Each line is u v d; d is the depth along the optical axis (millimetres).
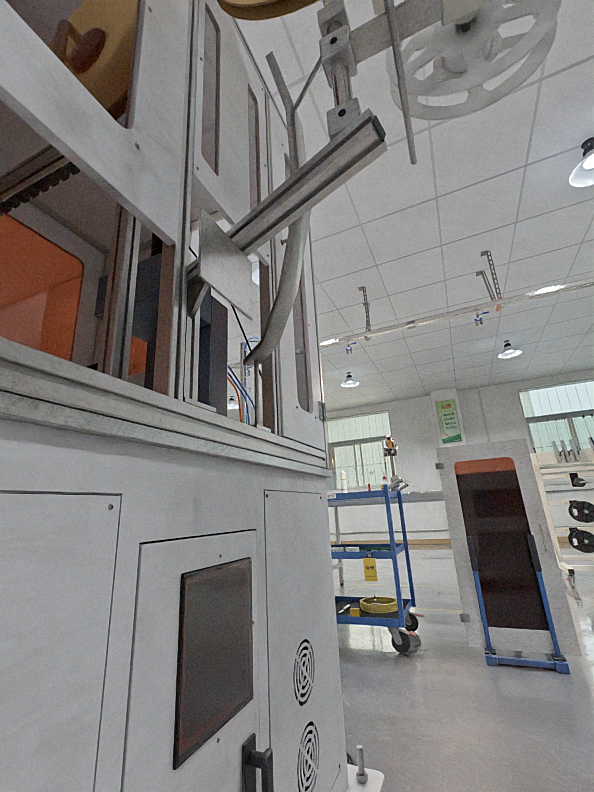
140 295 758
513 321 4977
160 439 467
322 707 788
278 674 653
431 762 1111
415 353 5834
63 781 320
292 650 712
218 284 441
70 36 455
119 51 533
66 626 341
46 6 430
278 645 669
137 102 530
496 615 1852
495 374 6998
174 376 509
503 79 2131
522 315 4830
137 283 771
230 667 537
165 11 641
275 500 750
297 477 871
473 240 3404
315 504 943
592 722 1272
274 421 773
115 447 423
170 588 460
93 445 398
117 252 588
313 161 414
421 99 2207
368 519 7920
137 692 395
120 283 558
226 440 593
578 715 1315
